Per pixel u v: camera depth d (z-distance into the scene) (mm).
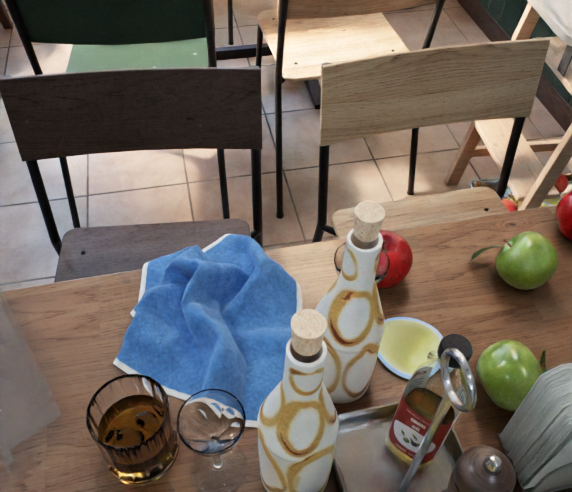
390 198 2013
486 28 2706
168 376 722
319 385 485
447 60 1151
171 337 747
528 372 651
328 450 545
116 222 1919
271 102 2359
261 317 780
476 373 736
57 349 748
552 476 601
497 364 665
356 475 647
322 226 1319
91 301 797
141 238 1266
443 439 606
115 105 1104
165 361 729
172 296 780
